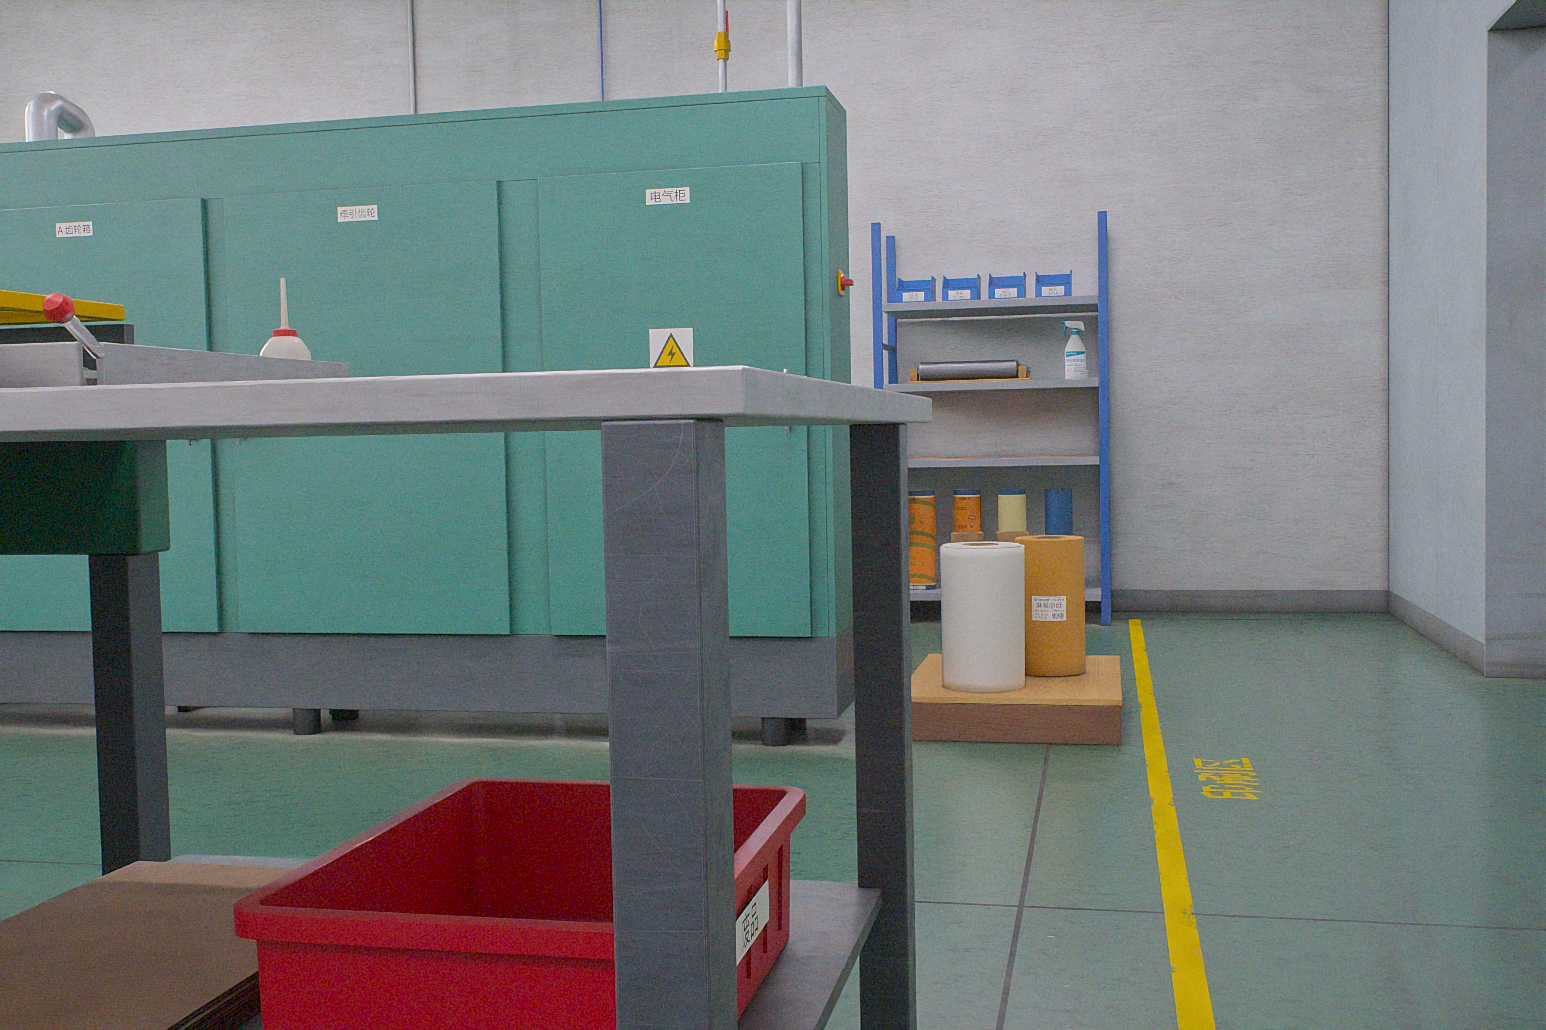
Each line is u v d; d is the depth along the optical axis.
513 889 1.712
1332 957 2.416
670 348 4.114
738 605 4.112
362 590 4.346
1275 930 2.550
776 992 1.487
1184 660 5.516
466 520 4.267
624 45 7.390
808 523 4.061
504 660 4.285
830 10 7.169
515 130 4.195
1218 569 6.928
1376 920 2.591
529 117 4.185
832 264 4.078
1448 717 4.352
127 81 7.970
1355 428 6.771
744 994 1.428
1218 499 6.912
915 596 6.696
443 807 1.637
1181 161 6.868
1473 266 5.170
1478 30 5.070
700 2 7.299
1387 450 6.747
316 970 1.257
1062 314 7.016
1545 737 4.051
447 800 1.648
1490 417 4.966
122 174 4.460
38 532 2.039
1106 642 6.022
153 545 2.035
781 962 1.571
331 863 1.401
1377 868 2.893
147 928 1.597
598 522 4.184
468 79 7.569
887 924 1.820
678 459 0.901
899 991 1.821
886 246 7.106
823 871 2.950
